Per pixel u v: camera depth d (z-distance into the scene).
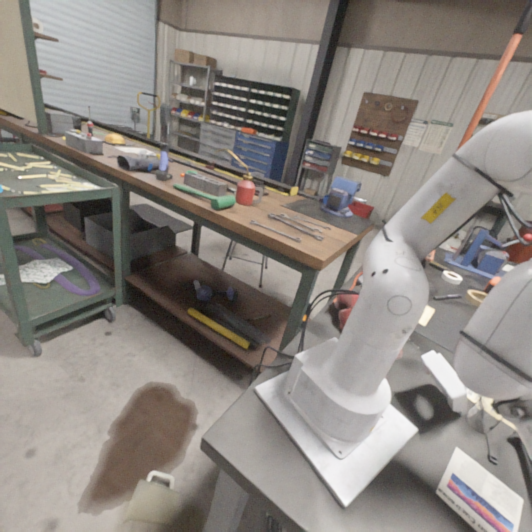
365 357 0.385
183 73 6.363
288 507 0.356
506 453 0.487
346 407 0.402
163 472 1.126
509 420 0.343
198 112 6.504
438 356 0.501
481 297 1.021
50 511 0.966
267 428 0.441
